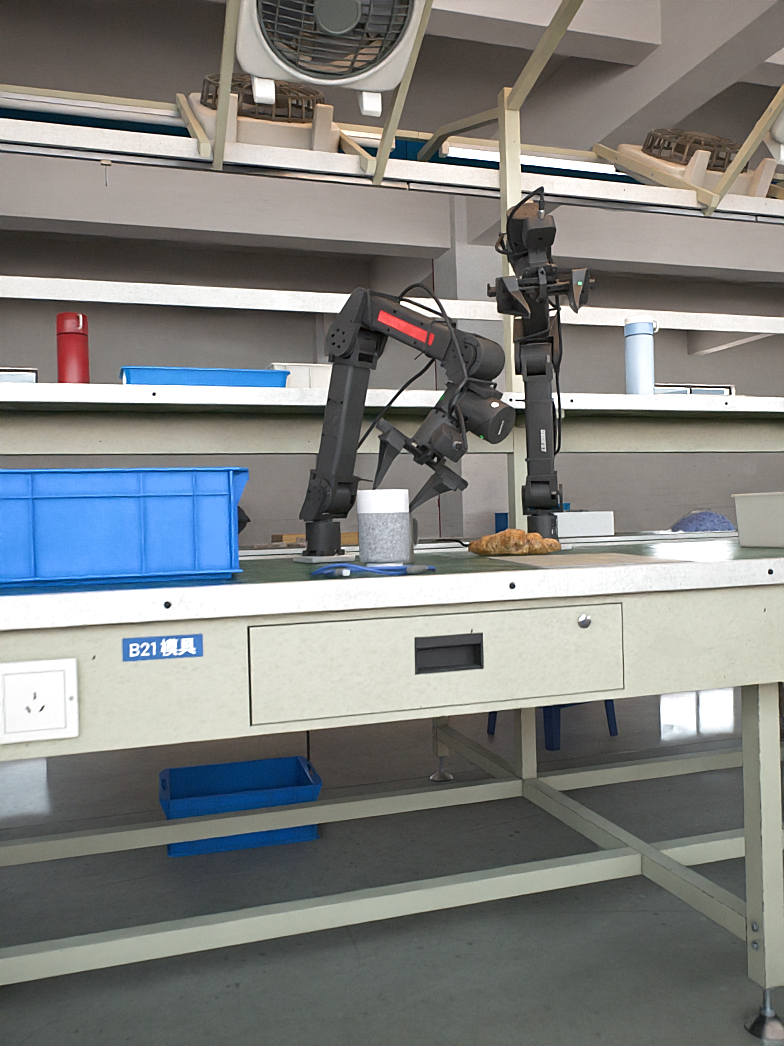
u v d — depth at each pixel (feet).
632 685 3.875
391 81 6.103
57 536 3.576
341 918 4.919
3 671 3.070
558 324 5.391
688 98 15.033
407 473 39.979
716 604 4.012
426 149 8.839
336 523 4.972
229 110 6.809
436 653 3.663
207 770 8.074
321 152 6.748
